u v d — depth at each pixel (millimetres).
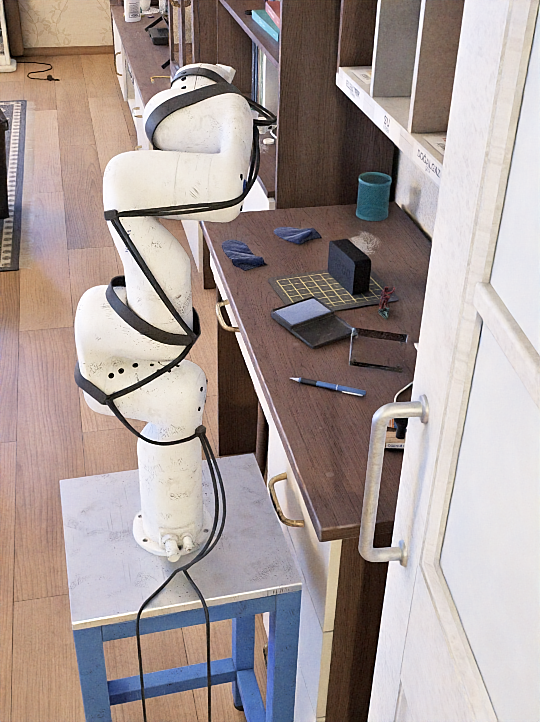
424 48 1534
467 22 724
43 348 3108
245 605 1327
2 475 2540
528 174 658
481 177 710
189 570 1345
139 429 2736
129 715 1901
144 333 1163
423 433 903
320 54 2140
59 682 1965
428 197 2173
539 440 659
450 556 887
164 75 4209
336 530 1311
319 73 2165
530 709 698
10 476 2537
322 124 2237
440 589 900
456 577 871
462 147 749
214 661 1856
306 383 1612
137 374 1235
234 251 2060
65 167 4548
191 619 1314
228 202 1095
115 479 1514
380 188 2369
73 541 1389
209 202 1100
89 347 1195
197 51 3005
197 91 1166
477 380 787
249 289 1913
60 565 2256
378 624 1465
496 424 745
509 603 733
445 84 1578
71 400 2854
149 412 1241
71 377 2963
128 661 2017
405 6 1711
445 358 820
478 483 796
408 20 1727
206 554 1275
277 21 2387
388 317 1828
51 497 2468
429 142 1565
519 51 646
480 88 701
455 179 770
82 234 3889
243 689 1800
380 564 1387
